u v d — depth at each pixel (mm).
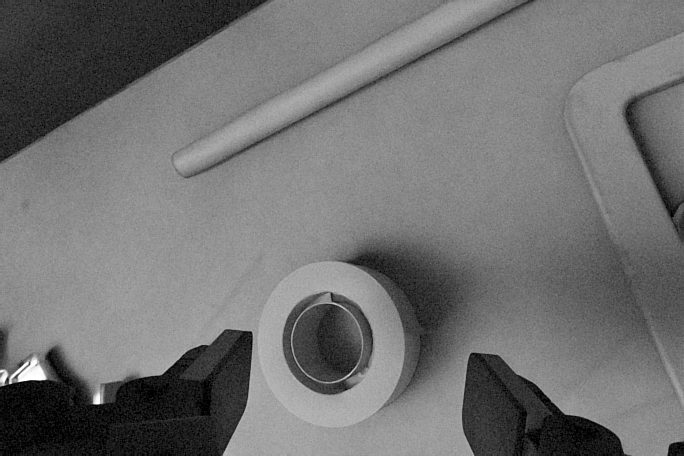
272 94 203
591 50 153
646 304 132
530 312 151
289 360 165
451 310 161
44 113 294
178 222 216
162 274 216
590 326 143
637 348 138
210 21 256
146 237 223
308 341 173
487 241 159
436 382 160
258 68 208
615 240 138
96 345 227
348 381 162
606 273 144
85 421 78
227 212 205
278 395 162
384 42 170
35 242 255
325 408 154
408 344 150
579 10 156
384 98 181
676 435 132
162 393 79
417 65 177
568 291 147
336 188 185
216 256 204
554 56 158
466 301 159
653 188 135
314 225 187
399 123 177
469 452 153
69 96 285
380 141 180
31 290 252
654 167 142
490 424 103
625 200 138
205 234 208
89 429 75
